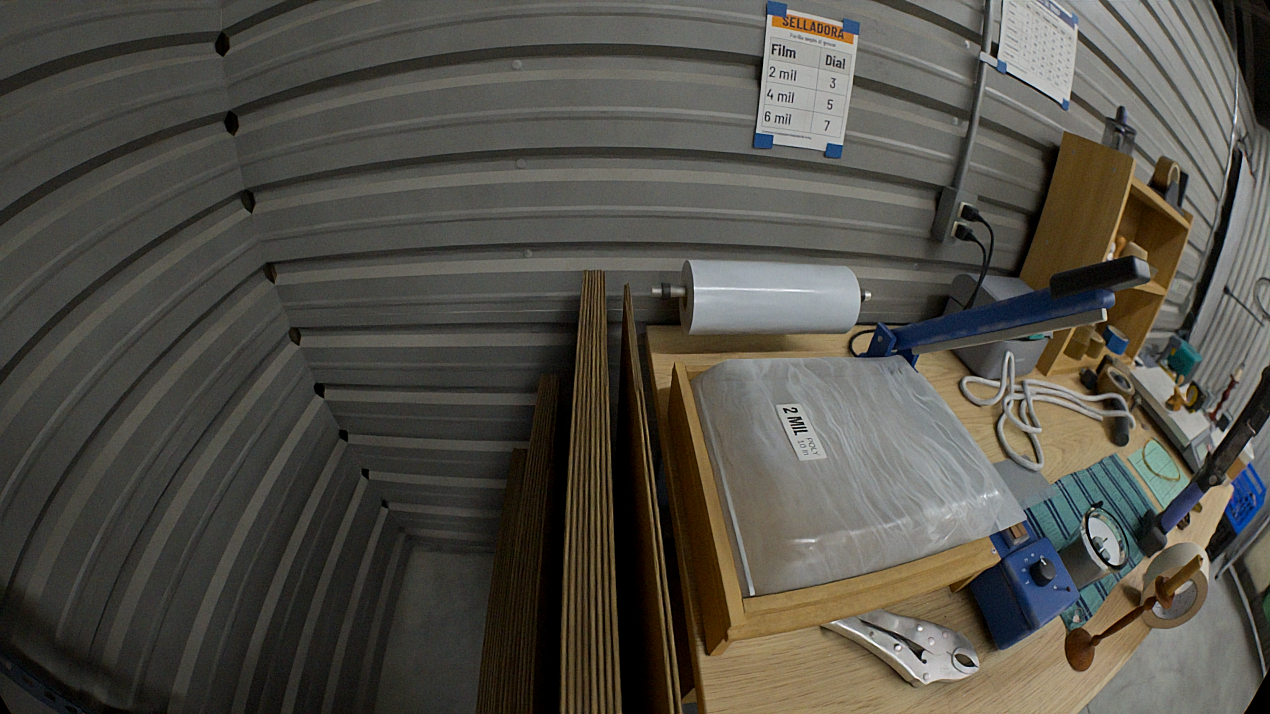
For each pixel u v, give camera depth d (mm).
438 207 603
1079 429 481
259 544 533
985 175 590
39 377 145
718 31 479
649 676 264
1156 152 480
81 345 217
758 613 255
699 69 529
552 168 603
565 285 699
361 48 444
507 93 516
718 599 279
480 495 1032
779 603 255
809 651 288
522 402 850
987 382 591
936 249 683
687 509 408
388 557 1029
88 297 234
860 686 251
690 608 332
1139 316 613
